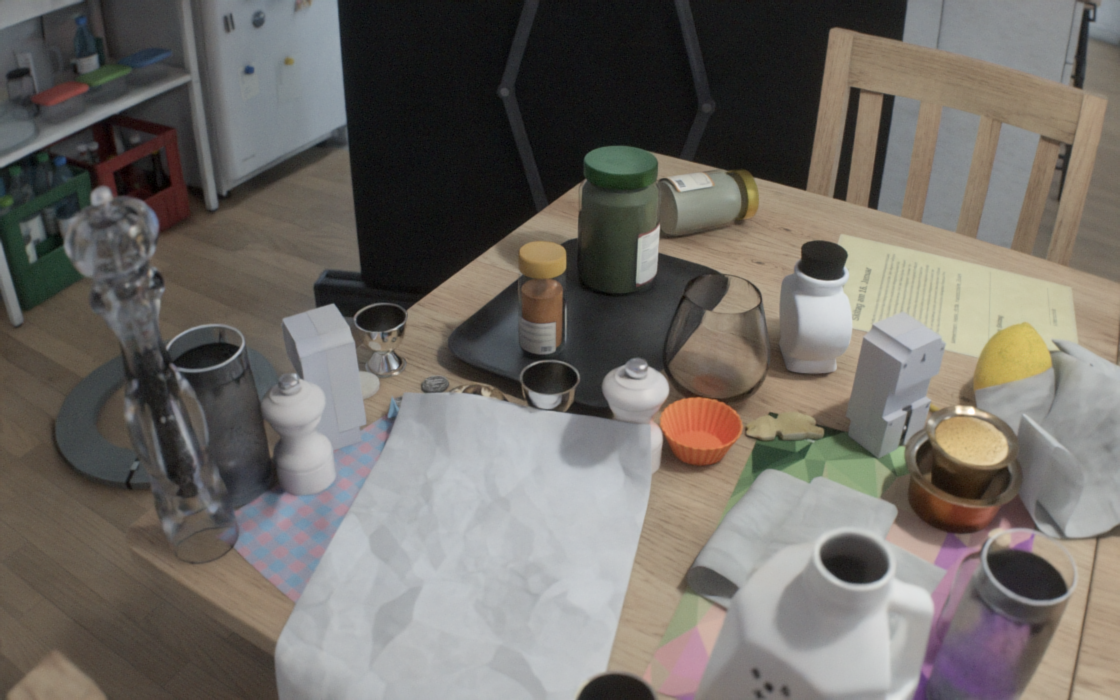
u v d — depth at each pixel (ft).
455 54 6.348
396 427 2.726
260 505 2.497
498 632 2.173
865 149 4.490
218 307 7.878
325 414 2.616
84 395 6.739
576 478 2.596
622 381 2.503
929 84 4.195
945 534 2.430
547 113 6.478
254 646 5.024
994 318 3.322
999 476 2.494
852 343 3.175
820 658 1.544
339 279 7.499
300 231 8.995
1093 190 10.347
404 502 2.520
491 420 2.666
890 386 2.569
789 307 2.982
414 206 7.051
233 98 8.885
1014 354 2.705
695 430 2.781
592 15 6.046
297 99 9.678
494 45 6.269
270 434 2.745
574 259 3.562
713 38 5.989
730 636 1.673
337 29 9.851
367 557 2.353
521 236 3.749
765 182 4.210
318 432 2.535
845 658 1.537
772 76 6.057
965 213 4.357
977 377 2.795
